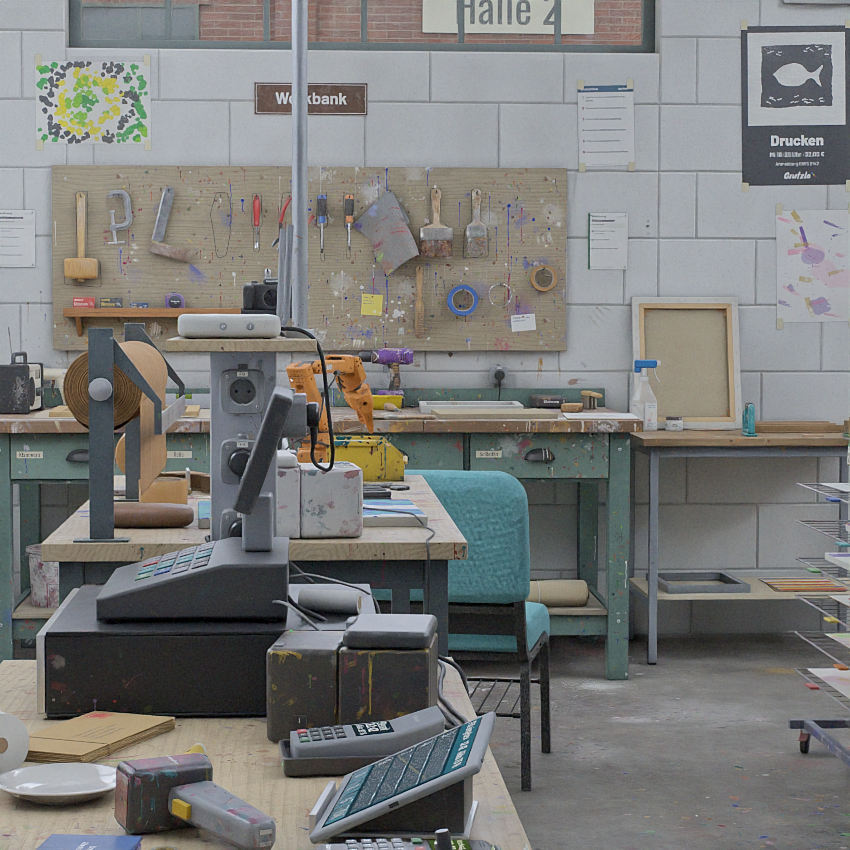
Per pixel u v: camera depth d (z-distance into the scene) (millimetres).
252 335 3028
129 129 7541
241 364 3052
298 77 3098
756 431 7419
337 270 7581
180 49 7540
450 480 5173
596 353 7690
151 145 7551
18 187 7532
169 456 6773
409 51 7590
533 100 7623
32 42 7505
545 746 5777
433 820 1969
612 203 7662
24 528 7489
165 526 3548
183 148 7558
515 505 5163
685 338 7669
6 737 2214
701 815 5088
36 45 7506
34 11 7498
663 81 7647
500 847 1935
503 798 2126
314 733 2261
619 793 5313
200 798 1949
